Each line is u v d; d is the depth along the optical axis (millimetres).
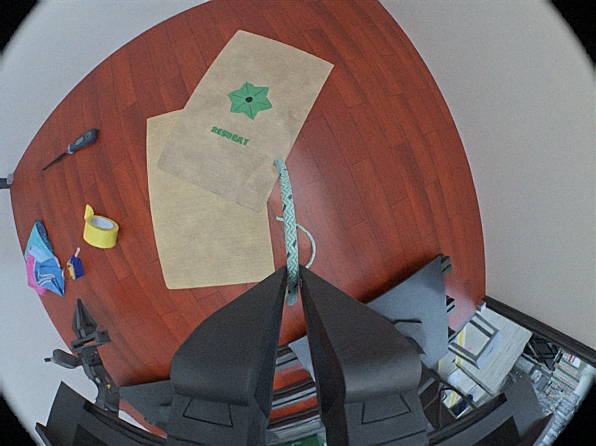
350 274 433
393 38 381
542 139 193
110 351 374
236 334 51
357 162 407
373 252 435
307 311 90
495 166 363
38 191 287
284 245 406
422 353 348
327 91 381
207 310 400
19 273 245
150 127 338
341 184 407
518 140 261
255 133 371
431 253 461
